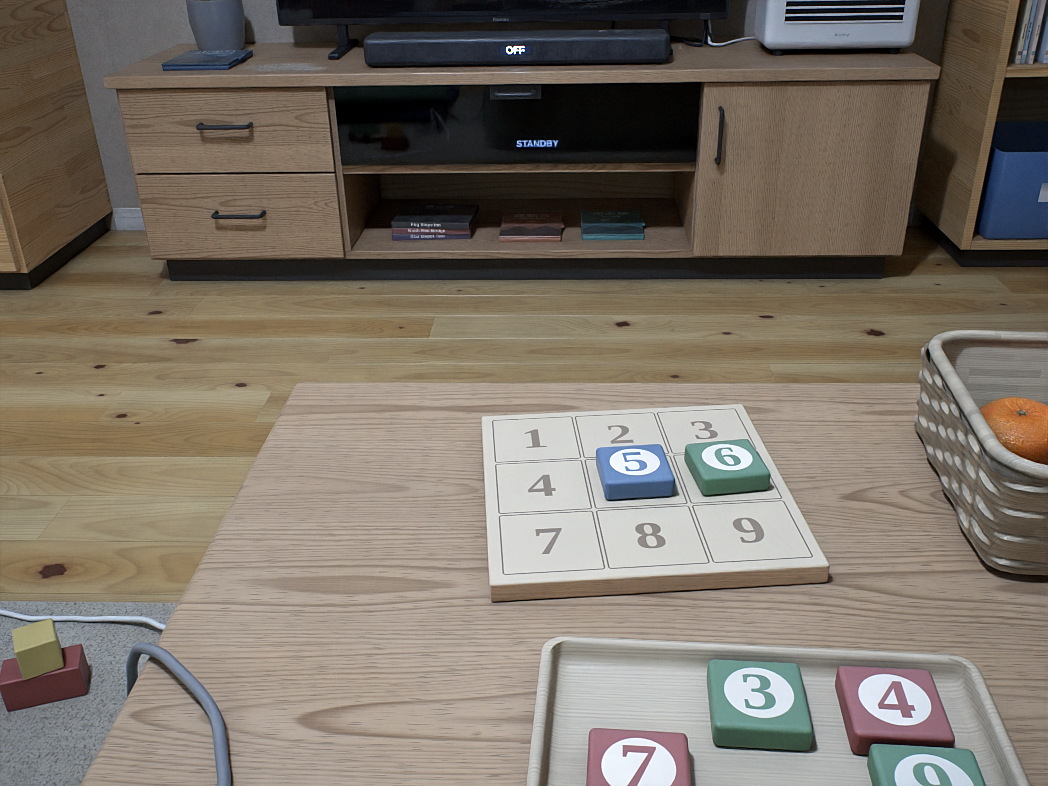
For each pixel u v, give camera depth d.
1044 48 1.966
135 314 2.017
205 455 1.517
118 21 2.273
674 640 0.541
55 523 1.363
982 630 0.543
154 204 2.049
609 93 2.299
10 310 2.048
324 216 2.048
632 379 1.719
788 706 0.469
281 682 0.518
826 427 0.744
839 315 1.949
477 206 2.230
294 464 0.710
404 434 0.746
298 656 0.535
